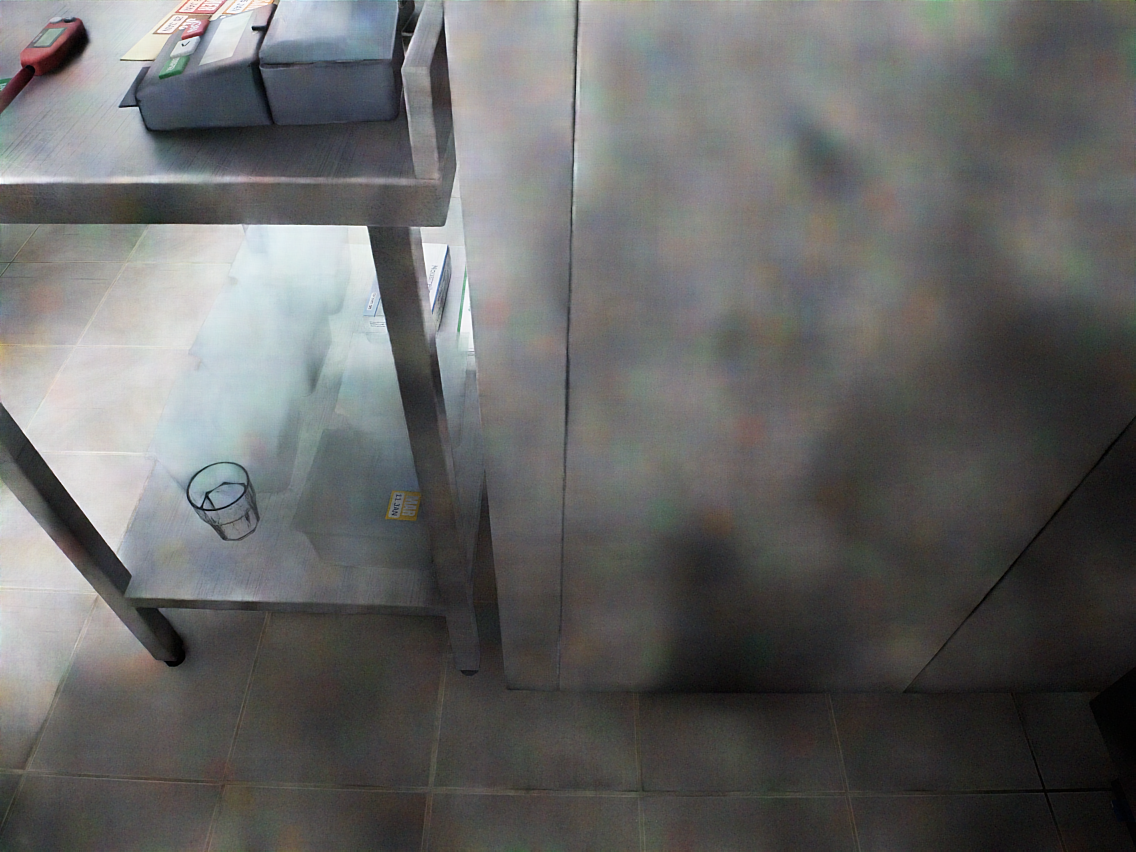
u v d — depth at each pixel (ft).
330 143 1.883
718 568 3.036
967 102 1.615
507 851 3.456
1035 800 3.617
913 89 1.597
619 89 1.611
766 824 3.547
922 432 2.418
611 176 1.765
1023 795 3.632
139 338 5.610
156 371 5.391
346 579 3.501
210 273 6.113
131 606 3.480
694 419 2.383
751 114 1.648
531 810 3.574
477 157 1.732
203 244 6.362
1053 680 3.851
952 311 2.048
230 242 6.384
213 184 1.784
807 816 3.571
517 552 2.961
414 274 2.061
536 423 2.405
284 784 3.625
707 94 1.616
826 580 3.101
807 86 1.599
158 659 3.904
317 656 4.048
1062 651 3.597
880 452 2.494
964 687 3.906
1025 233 1.859
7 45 2.264
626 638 3.495
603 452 2.507
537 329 2.115
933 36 1.514
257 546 3.604
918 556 2.963
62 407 5.154
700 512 2.752
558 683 3.893
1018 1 1.457
